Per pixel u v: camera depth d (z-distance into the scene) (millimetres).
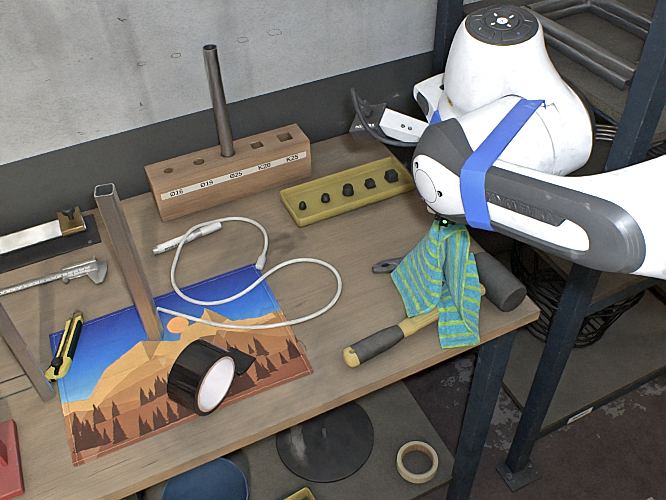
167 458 861
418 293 1021
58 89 1098
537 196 477
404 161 1592
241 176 1234
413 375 1969
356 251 1146
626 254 432
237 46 1197
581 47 1124
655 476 1701
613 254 439
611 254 440
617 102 1043
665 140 1614
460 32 600
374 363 966
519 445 1626
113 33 1079
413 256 1036
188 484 1366
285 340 1002
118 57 1110
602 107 1051
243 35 1188
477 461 1409
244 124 1315
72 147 1178
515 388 1667
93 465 855
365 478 1501
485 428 1305
